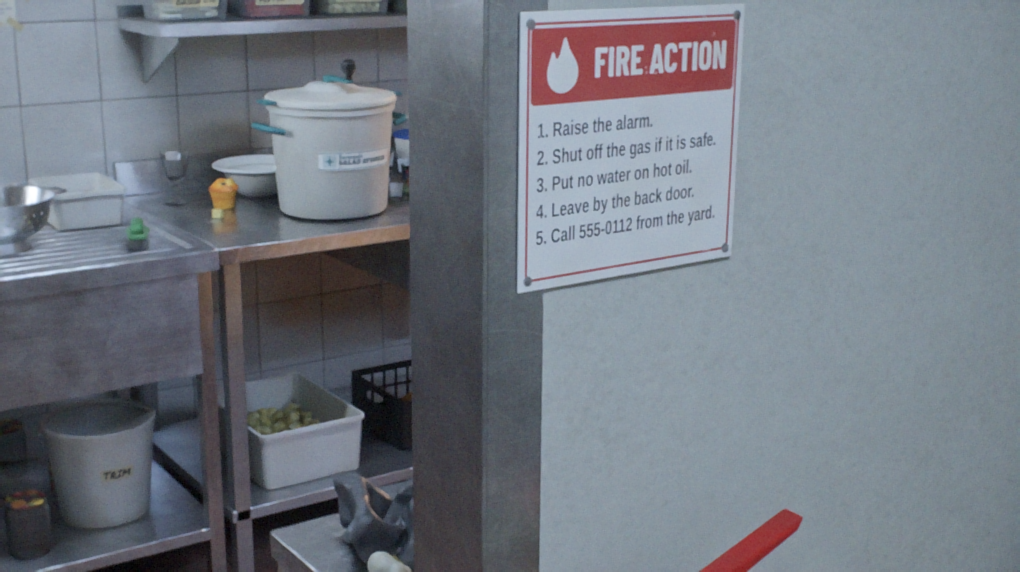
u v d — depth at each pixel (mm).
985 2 1207
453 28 945
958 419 1328
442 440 1043
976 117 1237
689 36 1014
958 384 1315
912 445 1295
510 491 1020
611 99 986
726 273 1100
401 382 3865
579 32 956
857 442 1246
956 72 1206
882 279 1213
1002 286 1319
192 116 3618
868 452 1259
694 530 1148
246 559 3245
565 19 946
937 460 1324
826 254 1163
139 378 2957
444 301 1010
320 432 3348
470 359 991
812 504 1230
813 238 1149
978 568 1408
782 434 1184
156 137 3575
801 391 1186
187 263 2953
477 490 1010
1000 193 1283
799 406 1189
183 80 3581
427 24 973
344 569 1463
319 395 3609
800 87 1099
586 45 962
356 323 4056
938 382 1296
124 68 3485
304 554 1497
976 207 1267
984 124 1246
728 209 1078
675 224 1050
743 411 1149
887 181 1187
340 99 3185
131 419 3304
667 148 1027
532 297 990
